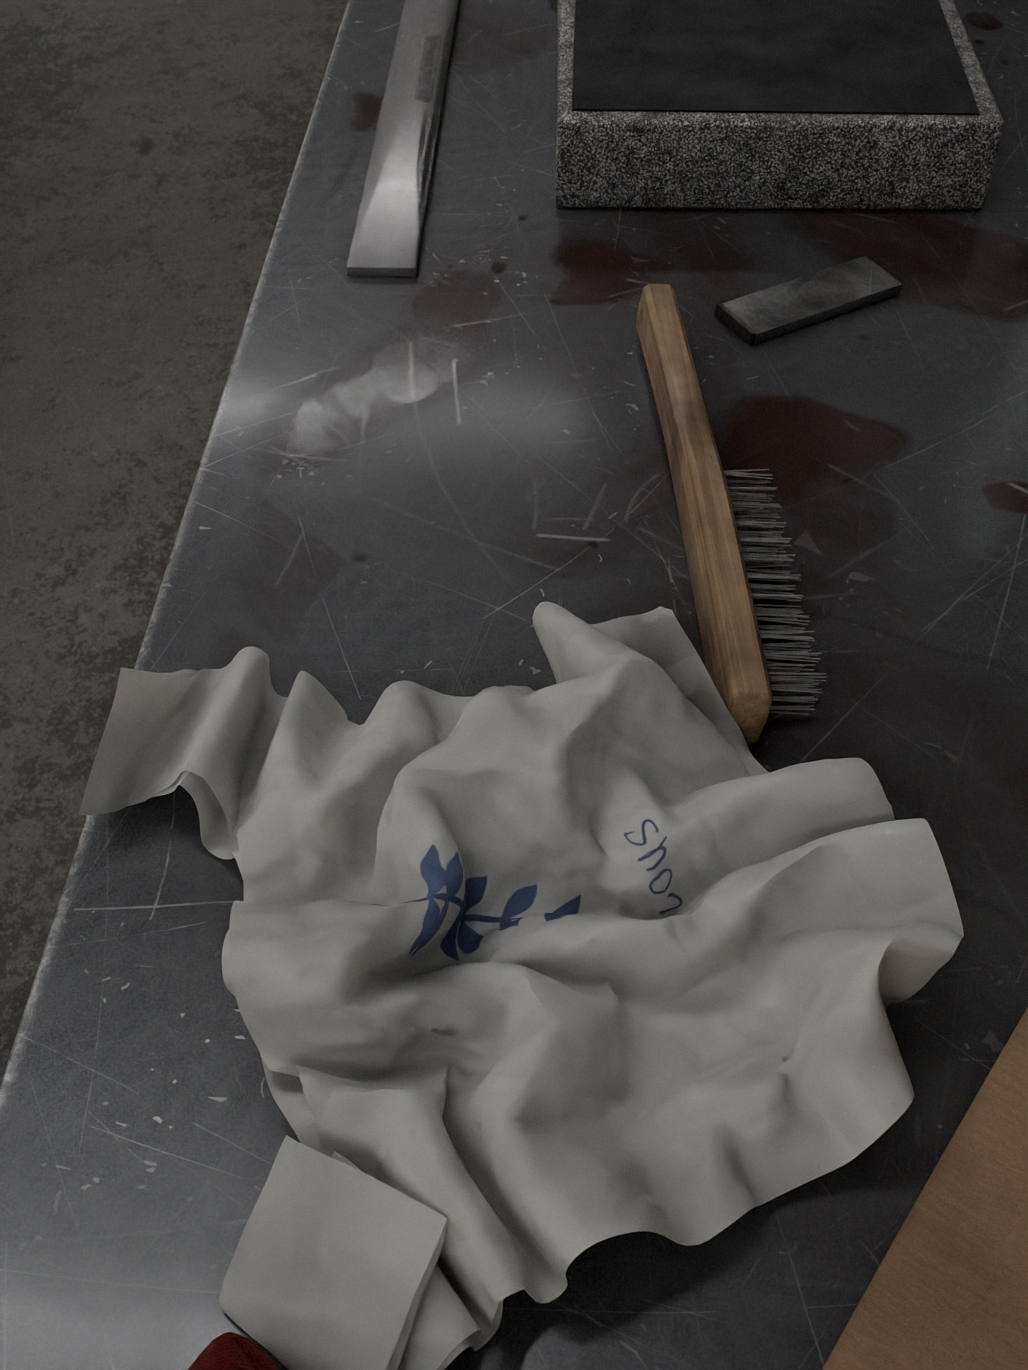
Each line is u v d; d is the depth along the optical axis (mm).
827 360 698
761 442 656
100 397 2154
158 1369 394
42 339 2258
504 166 829
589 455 653
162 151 2652
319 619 586
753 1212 420
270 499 637
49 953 483
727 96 772
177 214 2502
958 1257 404
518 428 667
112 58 2912
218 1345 365
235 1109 445
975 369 690
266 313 734
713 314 726
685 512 603
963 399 675
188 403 2140
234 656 573
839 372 691
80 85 2836
